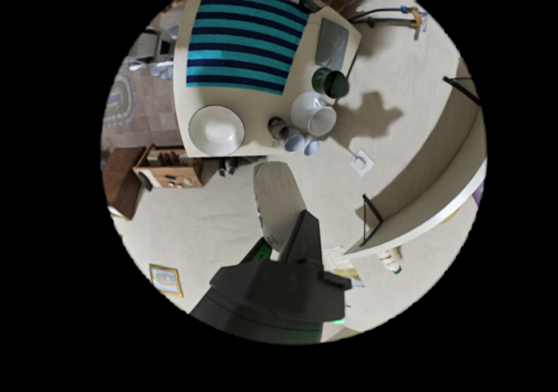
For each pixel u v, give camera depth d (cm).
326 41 22.3
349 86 41.9
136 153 46.8
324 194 59.4
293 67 26.7
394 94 25.5
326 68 26.3
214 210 83.6
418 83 16.8
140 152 52.4
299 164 83.1
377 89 30.8
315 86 29.6
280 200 10.4
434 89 12.5
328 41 22.4
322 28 19.0
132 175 36.2
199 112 21.2
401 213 20.8
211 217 77.1
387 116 29.4
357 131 41.3
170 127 74.0
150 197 50.9
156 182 58.5
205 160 121.7
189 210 70.5
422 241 13.0
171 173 64.7
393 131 28.0
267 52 21.3
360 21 22.5
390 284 14.0
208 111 23.4
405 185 23.9
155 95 46.0
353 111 42.1
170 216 54.7
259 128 36.4
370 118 35.5
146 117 49.1
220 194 99.1
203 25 9.5
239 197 105.5
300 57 25.1
